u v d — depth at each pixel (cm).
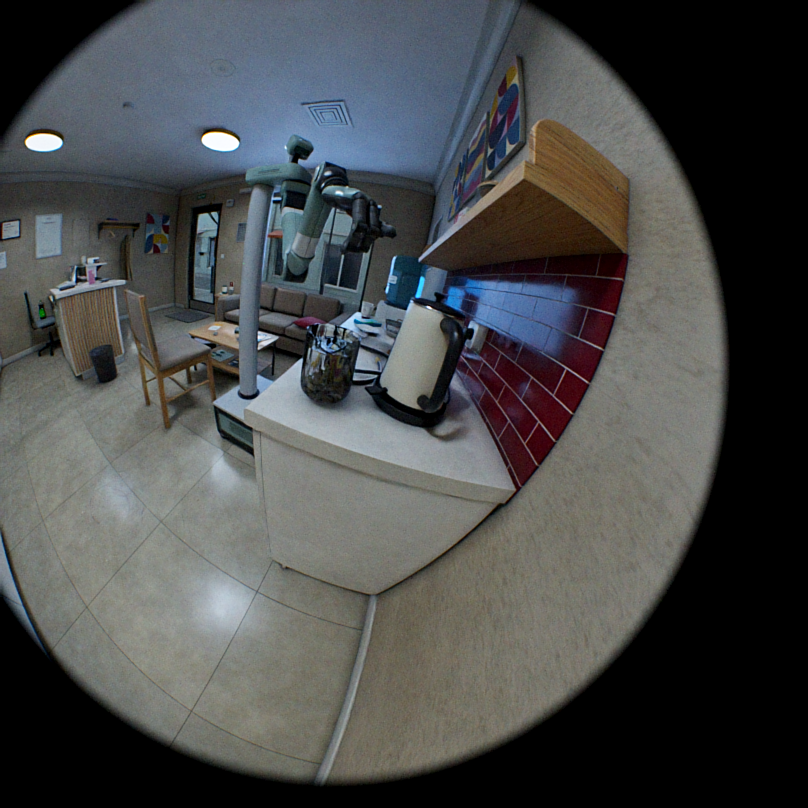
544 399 25.0
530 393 29.2
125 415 116.4
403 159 162.9
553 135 8.1
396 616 38.9
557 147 8.6
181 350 131.4
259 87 76.7
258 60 50.5
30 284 89.4
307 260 62.3
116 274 238.2
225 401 122.6
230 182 266.5
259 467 40.9
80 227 141.1
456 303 86.6
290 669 31.6
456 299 87.5
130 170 154.6
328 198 36.5
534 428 25.8
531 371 30.2
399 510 33.8
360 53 46.5
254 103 94.8
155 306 347.0
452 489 28.3
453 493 28.6
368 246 33.9
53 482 45.9
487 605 16.9
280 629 45.9
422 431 37.6
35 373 93.4
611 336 12.7
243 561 68.7
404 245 244.4
